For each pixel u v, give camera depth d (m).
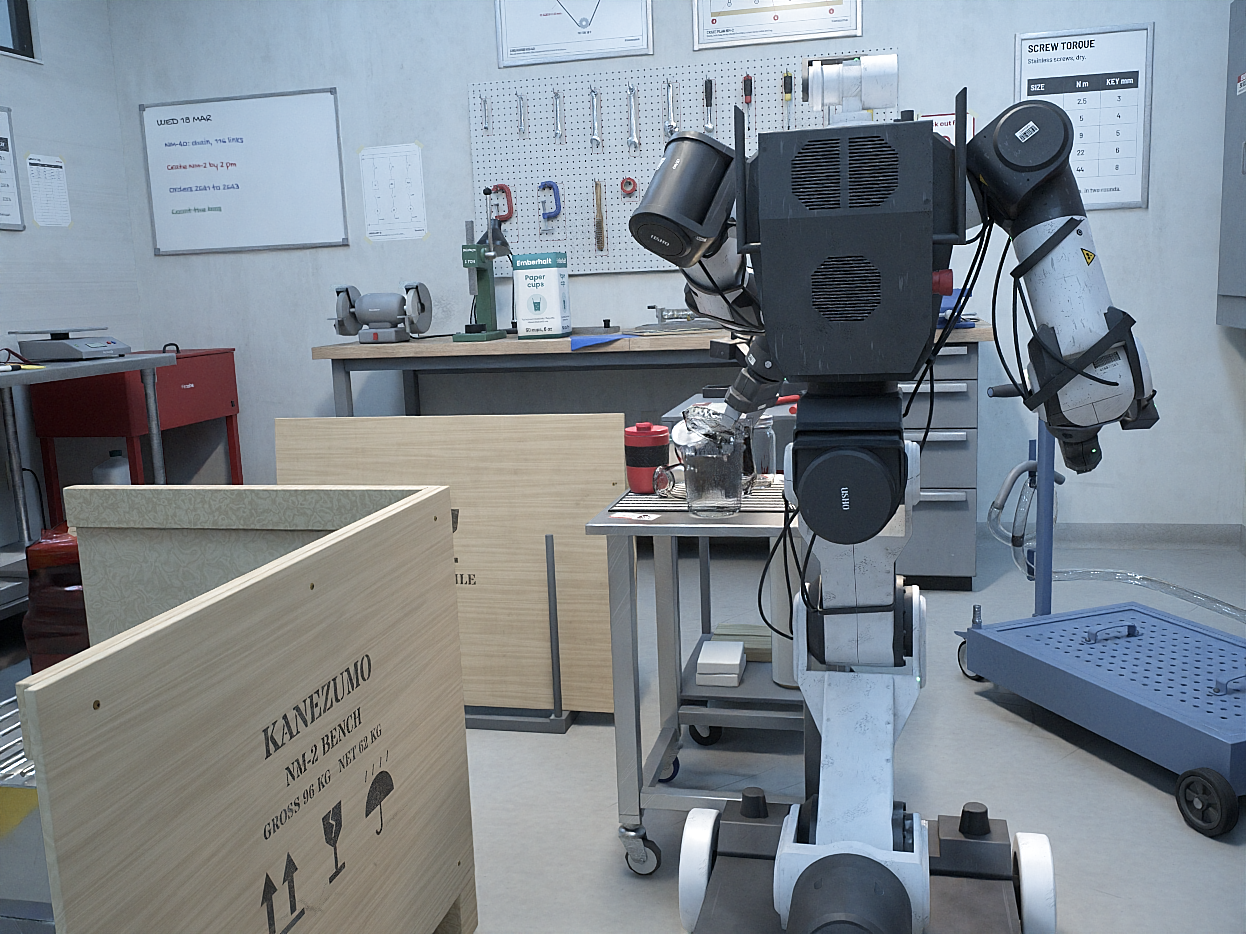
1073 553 4.327
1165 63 4.059
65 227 4.712
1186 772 2.205
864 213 1.304
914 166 1.283
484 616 2.878
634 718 2.052
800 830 1.598
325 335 4.991
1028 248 1.381
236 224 4.986
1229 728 2.234
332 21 4.743
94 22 4.887
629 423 4.740
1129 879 2.037
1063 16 4.109
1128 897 1.980
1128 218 4.172
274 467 5.159
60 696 0.981
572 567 2.814
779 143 1.316
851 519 1.338
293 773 1.364
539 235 4.667
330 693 1.455
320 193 4.871
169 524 1.950
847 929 1.319
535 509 2.827
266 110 4.864
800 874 1.483
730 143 4.430
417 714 1.723
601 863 2.171
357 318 4.268
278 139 4.874
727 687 2.673
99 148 4.916
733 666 2.666
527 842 2.265
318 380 5.035
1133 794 2.360
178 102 4.947
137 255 5.138
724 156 1.515
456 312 4.833
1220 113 4.046
